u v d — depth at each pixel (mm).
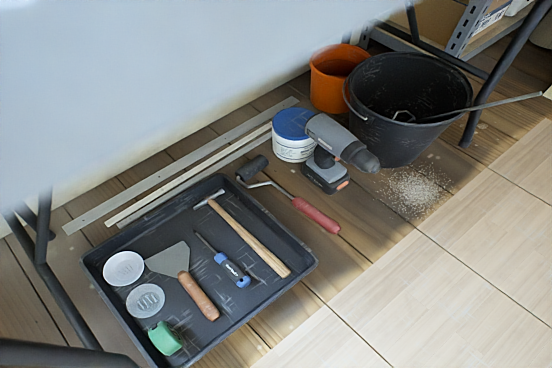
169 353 666
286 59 104
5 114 63
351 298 765
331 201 903
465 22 915
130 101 79
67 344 726
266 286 781
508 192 906
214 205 881
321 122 758
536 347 706
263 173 954
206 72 87
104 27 63
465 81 809
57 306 767
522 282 778
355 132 884
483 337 717
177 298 769
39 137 71
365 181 934
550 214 869
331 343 716
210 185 903
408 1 124
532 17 627
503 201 891
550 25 1146
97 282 748
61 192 868
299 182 936
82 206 905
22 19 54
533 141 997
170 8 69
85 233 863
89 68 67
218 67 89
